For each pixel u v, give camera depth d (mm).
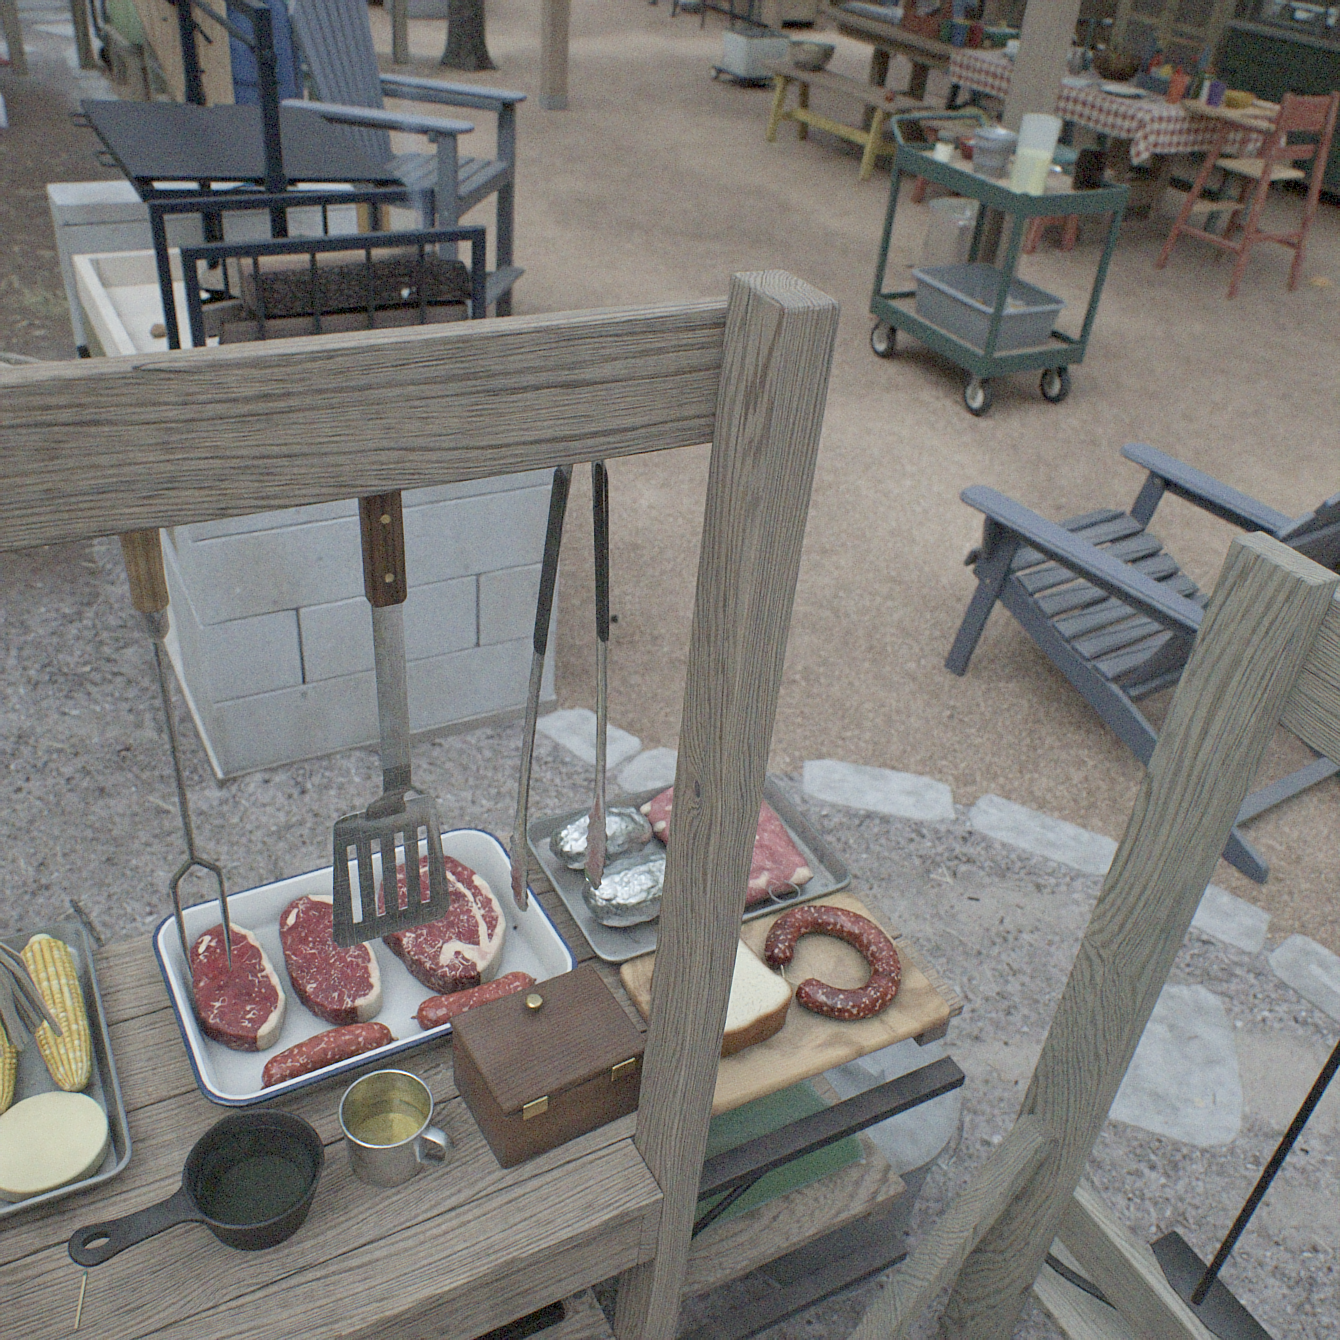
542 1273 1161
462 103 4849
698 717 923
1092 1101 1494
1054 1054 1536
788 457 779
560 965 1358
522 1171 1191
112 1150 1173
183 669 3097
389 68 9516
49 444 633
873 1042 1324
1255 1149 2317
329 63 4521
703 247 6507
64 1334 1038
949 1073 1393
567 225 6629
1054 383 5105
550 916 1396
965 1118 2321
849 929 1416
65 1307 1055
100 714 3056
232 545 2572
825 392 765
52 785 2849
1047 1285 1745
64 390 623
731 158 8093
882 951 1388
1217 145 6434
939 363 5425
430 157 4958
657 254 6351
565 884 1499
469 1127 1224
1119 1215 2185
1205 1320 1530
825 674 3450
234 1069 1255
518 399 744
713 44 11528
